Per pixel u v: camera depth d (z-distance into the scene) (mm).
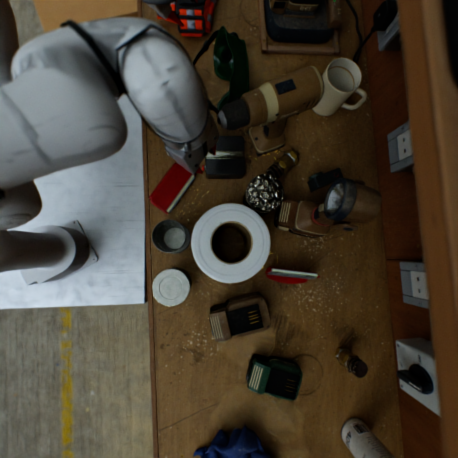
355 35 636
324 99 555
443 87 182
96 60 252
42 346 1330
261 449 514
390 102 560
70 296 649
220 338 485
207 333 549
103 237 667
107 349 1362
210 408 539
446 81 192
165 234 551
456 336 174
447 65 193
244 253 514
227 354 550
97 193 673
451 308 177
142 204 684
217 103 586
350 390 573
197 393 538
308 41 610
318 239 590
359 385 576
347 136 615
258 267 462
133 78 236
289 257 579
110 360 1360
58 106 207
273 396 516
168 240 551
